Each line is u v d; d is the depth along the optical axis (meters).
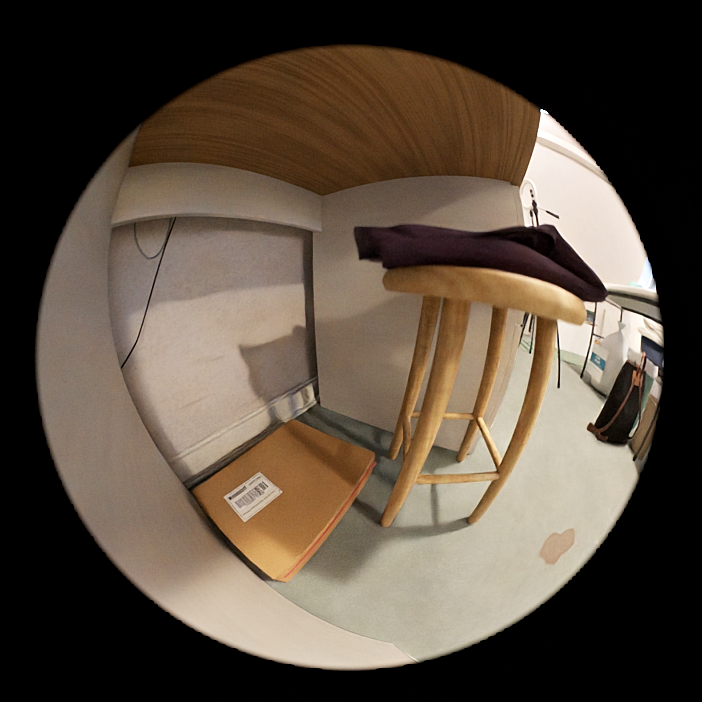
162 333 0.276
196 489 0.261
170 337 0.294
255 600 0.065
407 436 0.337
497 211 0.253
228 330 0.420
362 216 0.422
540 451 0.380
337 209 0.447
